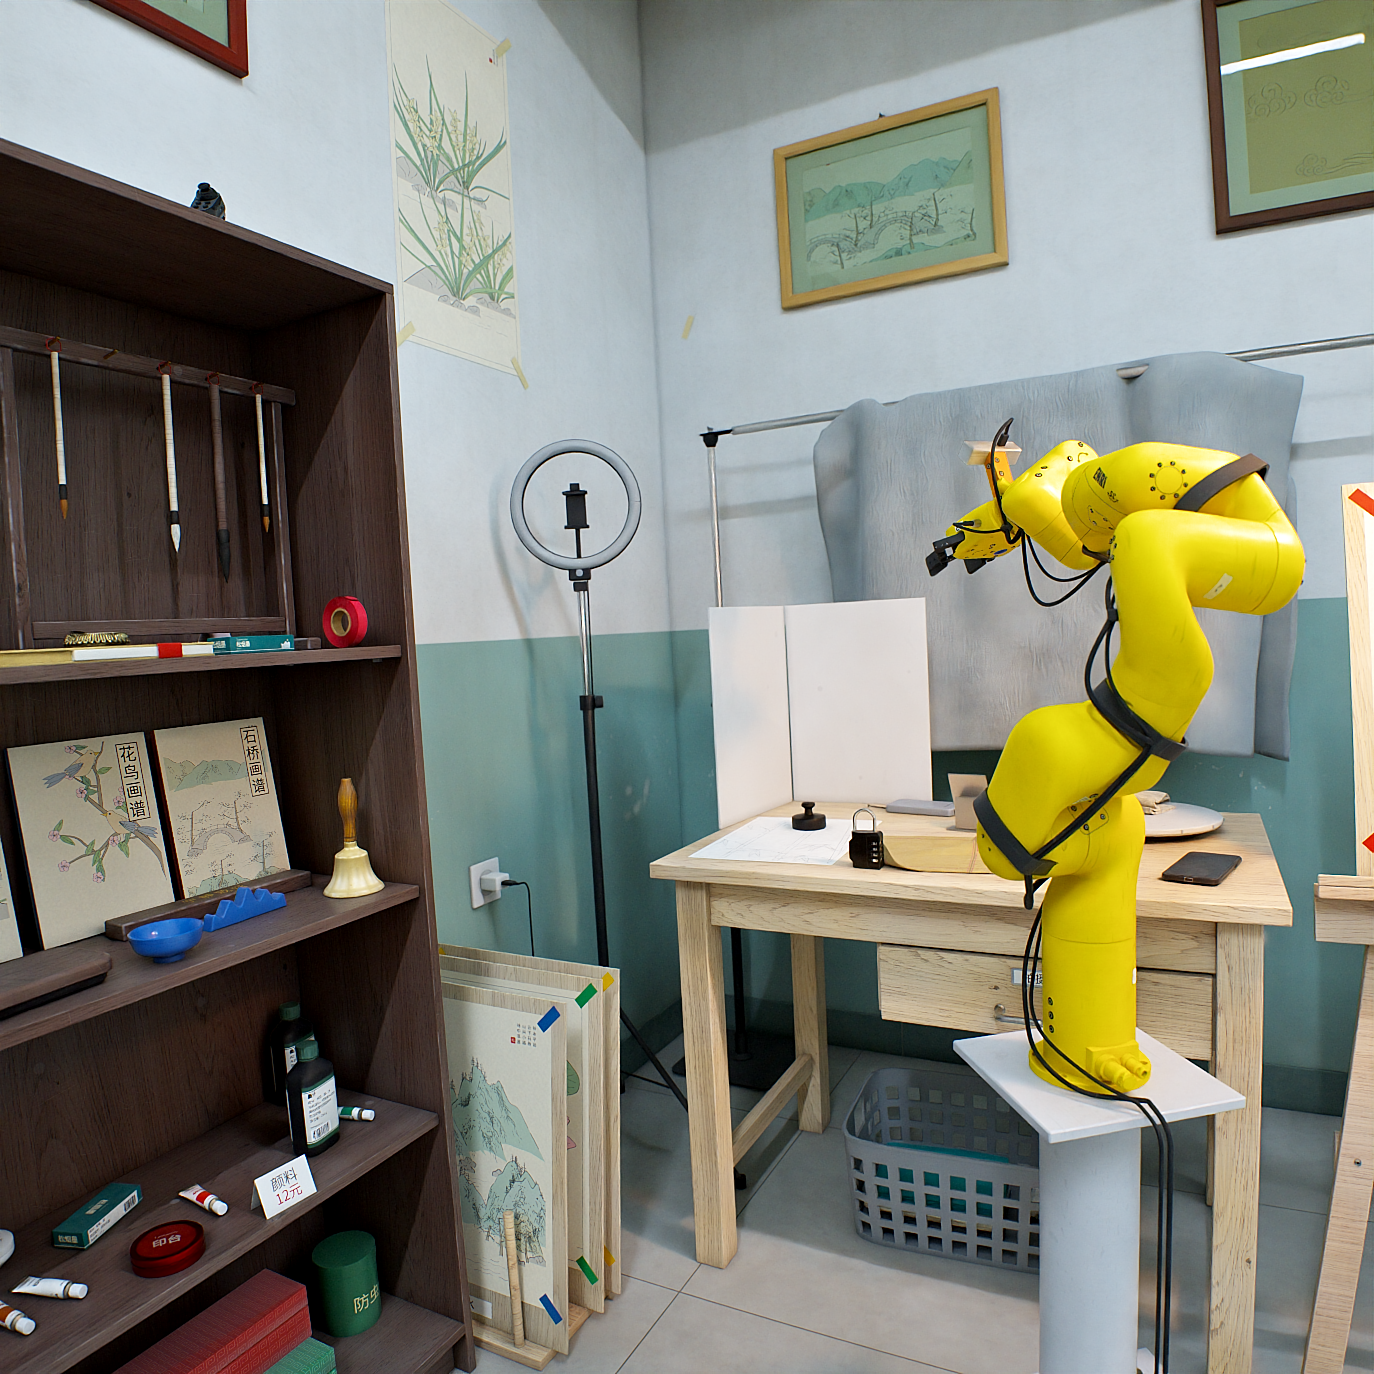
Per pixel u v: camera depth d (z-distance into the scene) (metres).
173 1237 1.044
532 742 2.045
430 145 1.784
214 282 1.203
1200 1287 1.472
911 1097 2.169
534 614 2.061
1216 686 1.781
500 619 1.959
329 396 1.348
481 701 1.900
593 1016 1.507
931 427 2.032
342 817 1.314
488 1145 1.473
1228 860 1.342
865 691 1.966
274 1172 1.140
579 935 2.186
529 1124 1.437
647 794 2.469
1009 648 1.999
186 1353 1.127
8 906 1.071
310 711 1.416
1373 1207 1.628
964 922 1.383
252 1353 1.176
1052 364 2.097
